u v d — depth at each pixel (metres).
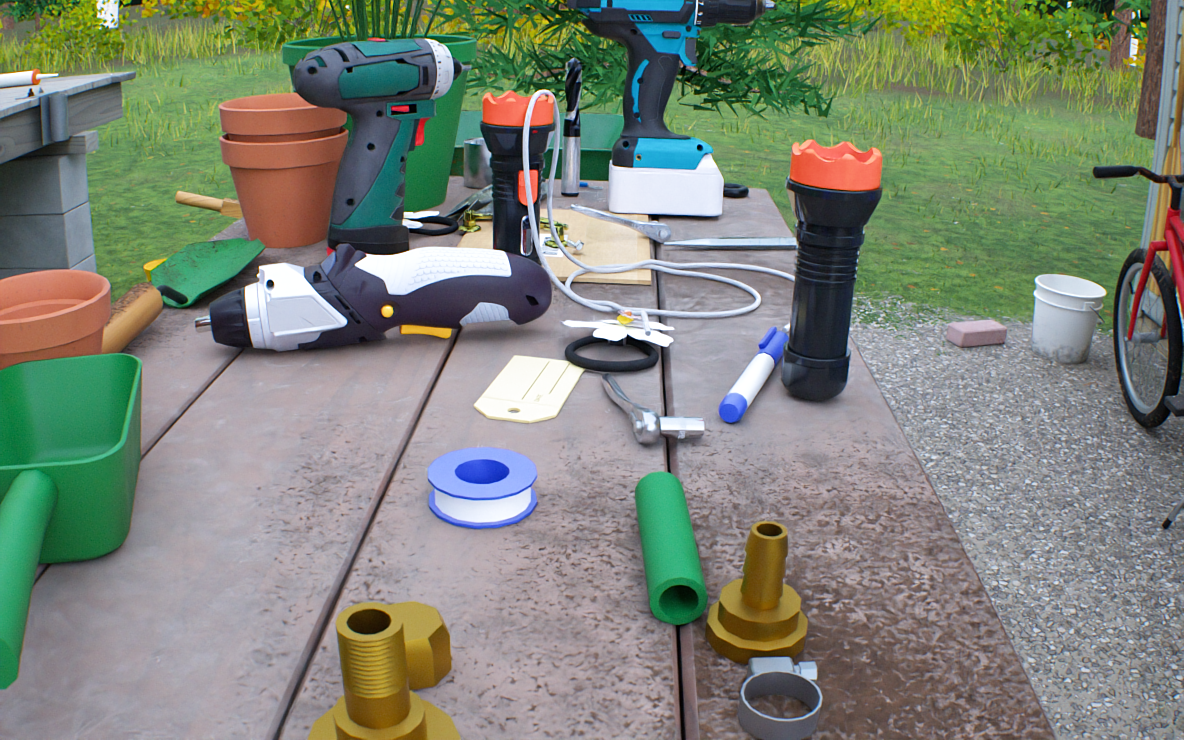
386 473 0.515
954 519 2.213
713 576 0.437
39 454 0.493
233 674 0.357
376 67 0.771
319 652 0.375
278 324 0.640
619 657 0.382
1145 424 2.648
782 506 0.496
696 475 0.524
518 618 0.404
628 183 1.026
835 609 0.414
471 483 0.474
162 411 0.569
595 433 0.568
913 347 3.256
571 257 0.823
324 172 0.890
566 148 1.107
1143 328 3.441
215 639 0.375
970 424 2.700
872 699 0.357
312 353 0.665
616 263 0.867
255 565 0.427
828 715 0.350
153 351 0.657
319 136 0.873
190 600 0.398
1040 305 3.173
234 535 0.449
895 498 0.503
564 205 1.088
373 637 0.296
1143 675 1.650
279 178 0.866
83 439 0.504
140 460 0.518
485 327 0.723
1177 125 3.000
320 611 0.400
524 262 0.689
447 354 0.681
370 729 0.306
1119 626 1.804
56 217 3.077
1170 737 1.474
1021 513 2.238
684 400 0.614
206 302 0.756
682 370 0.659
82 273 0.554
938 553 0.455
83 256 3.236
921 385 2.953
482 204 0.998
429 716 0.335
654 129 1.031
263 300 0.639
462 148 2.579
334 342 0.664
